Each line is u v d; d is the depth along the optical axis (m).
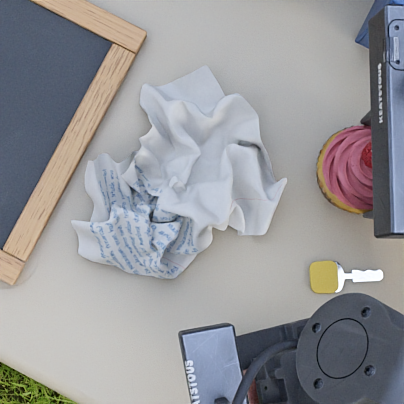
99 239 0.613
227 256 0.639
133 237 0.608
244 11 0.662
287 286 0.636
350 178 0.596
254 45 0.658
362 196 0.600
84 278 0.637
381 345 0.387
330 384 0.401
